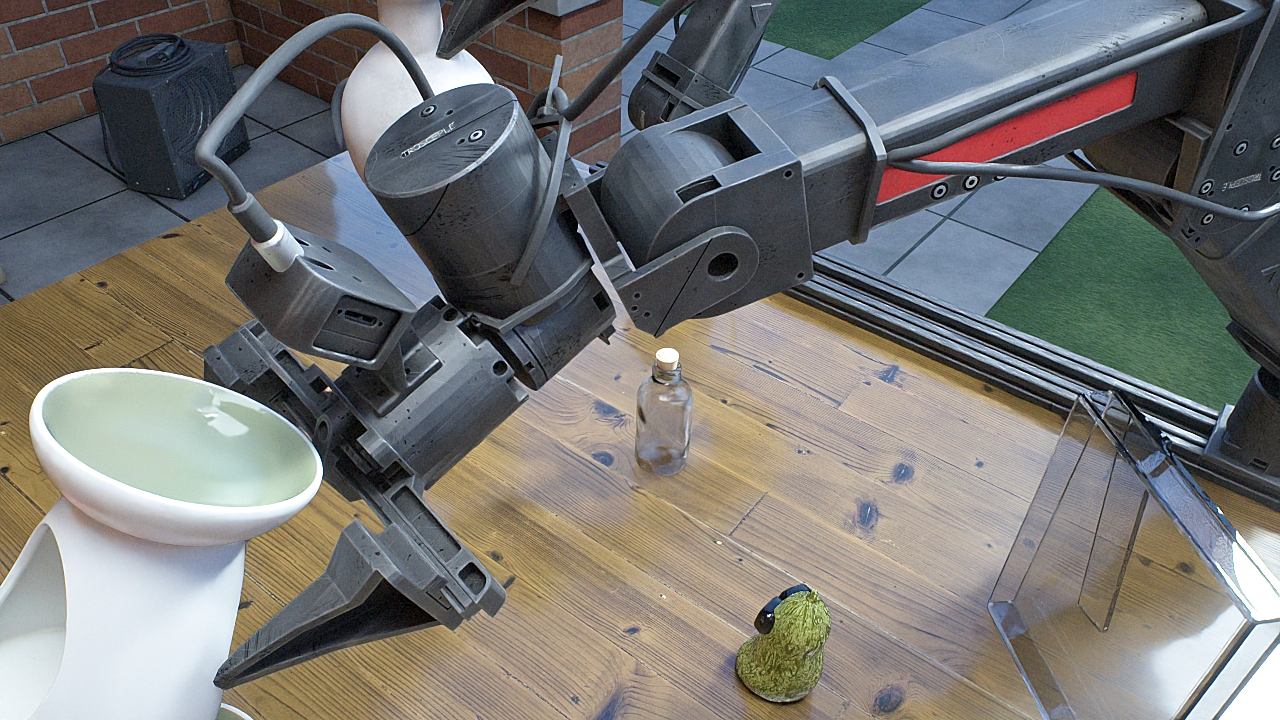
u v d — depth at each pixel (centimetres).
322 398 39.9
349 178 101.1
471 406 36.9
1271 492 68.6
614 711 55.4
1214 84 40.1
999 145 39.8
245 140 263.5
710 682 57.1
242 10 294.9
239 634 58.5
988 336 81.0
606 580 62.5
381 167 34.3
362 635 35.9
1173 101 41.3
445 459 37.4
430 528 35.6
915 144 38.1
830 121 38.6
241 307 83.5
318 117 282.7
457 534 65.0
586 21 220.1
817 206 38.5
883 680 57.5
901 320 81.7
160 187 243.6
